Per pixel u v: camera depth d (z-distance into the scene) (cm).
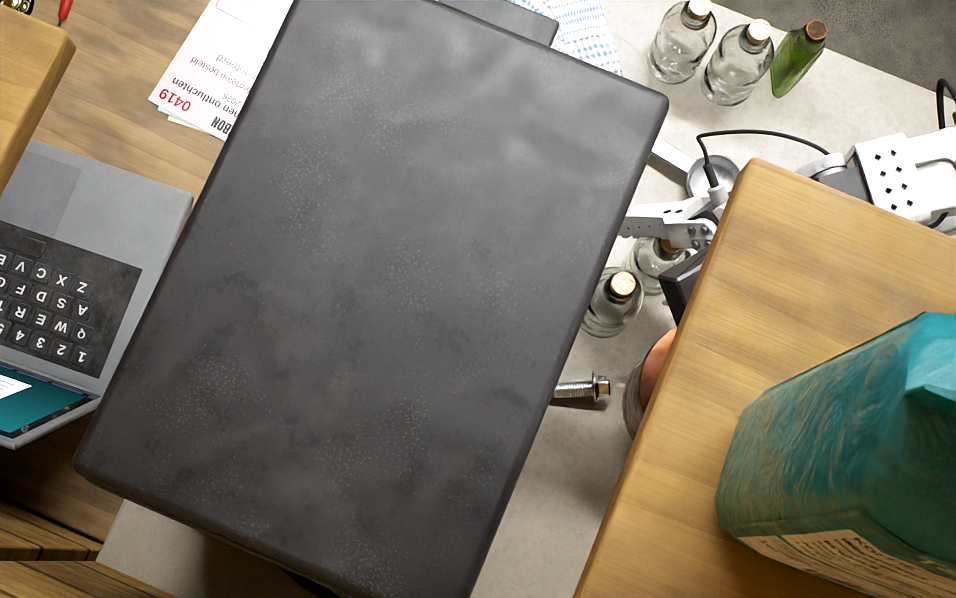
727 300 43.0
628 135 60.4
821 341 42.8
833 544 32.0
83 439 57.1
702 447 42.0
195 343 57.9
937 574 29.5
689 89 95.4
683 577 41.1
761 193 43.8
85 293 103.5
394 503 56.7
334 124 60.1
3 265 103.8
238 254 58.8
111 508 101.9
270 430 57.2
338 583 56.1
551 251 59.2
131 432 57.0
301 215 59.2
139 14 110.2
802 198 43.8
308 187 59.5
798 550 35.5
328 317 58.3
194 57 109.4
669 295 72.9
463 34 61.2
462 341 58.2
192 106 108.5
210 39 109.7
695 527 41.5
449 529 56.6
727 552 41.3
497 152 60.1
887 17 194.2
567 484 89.4
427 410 57.6
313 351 58.0
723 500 40.0
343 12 61.2
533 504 89.0
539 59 61.0
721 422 42.2
